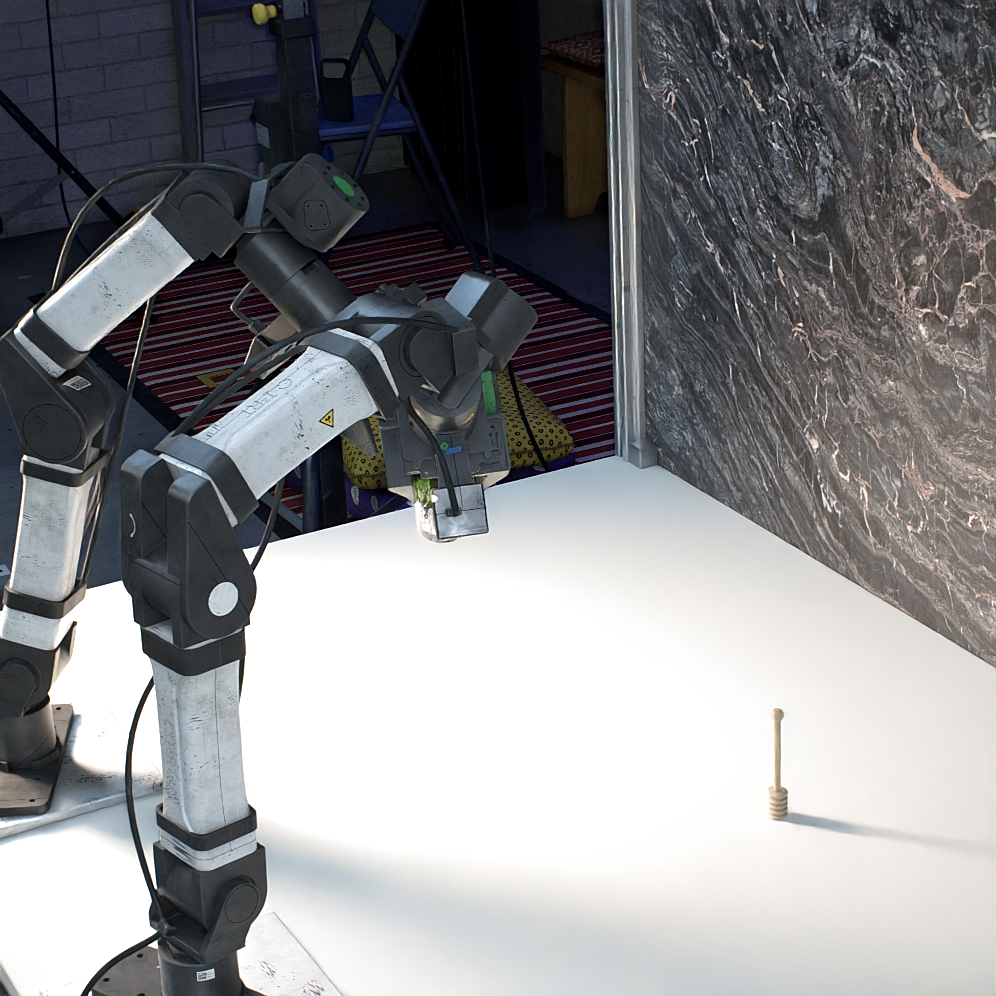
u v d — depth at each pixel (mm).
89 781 2185
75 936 1964
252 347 2025
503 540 2679
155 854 1795
